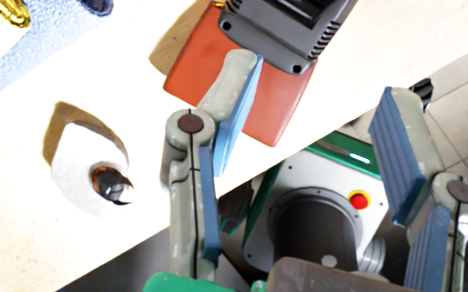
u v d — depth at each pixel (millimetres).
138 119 395
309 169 937
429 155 144
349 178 930
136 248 1175
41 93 401
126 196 400
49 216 437
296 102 354
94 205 406
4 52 318
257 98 354
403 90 170
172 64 377
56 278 458
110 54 382
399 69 353
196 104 359
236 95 152
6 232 450
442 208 128
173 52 374
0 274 466
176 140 131
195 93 357
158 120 393
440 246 117
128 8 369
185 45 353
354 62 356
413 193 139
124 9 369
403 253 1435
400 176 145
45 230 443
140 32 373
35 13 328
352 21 348
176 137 132
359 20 347
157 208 418
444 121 1300
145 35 373
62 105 402
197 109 143
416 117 159
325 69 361
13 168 427
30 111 408
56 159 398
